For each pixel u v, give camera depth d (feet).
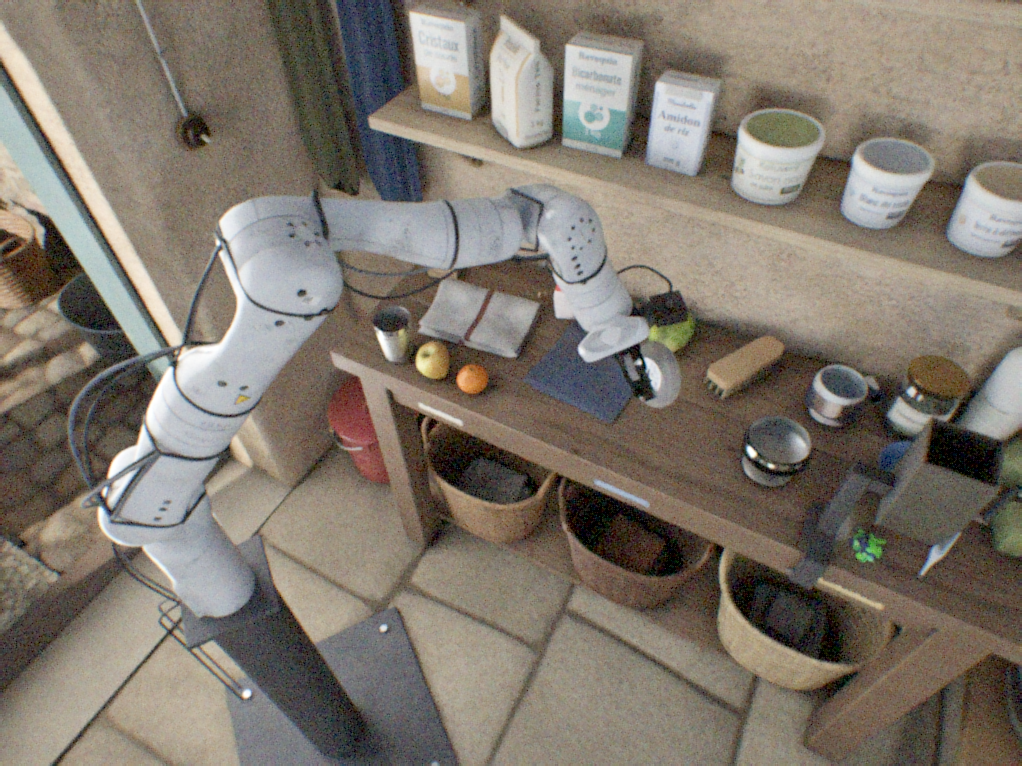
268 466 7.056
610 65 3.322
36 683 5.898
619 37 3.382
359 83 4.592
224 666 5.943
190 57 4.413
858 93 3.326
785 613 5.352
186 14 4.310
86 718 5.698
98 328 8.644
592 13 3.701
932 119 3.247
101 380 8.250
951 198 3.321
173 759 5.485
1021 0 2.275
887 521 3.232
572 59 3.389
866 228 3.188
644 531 5.942
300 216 1.968
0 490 7.221
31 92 4.296
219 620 3.389
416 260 2.266
